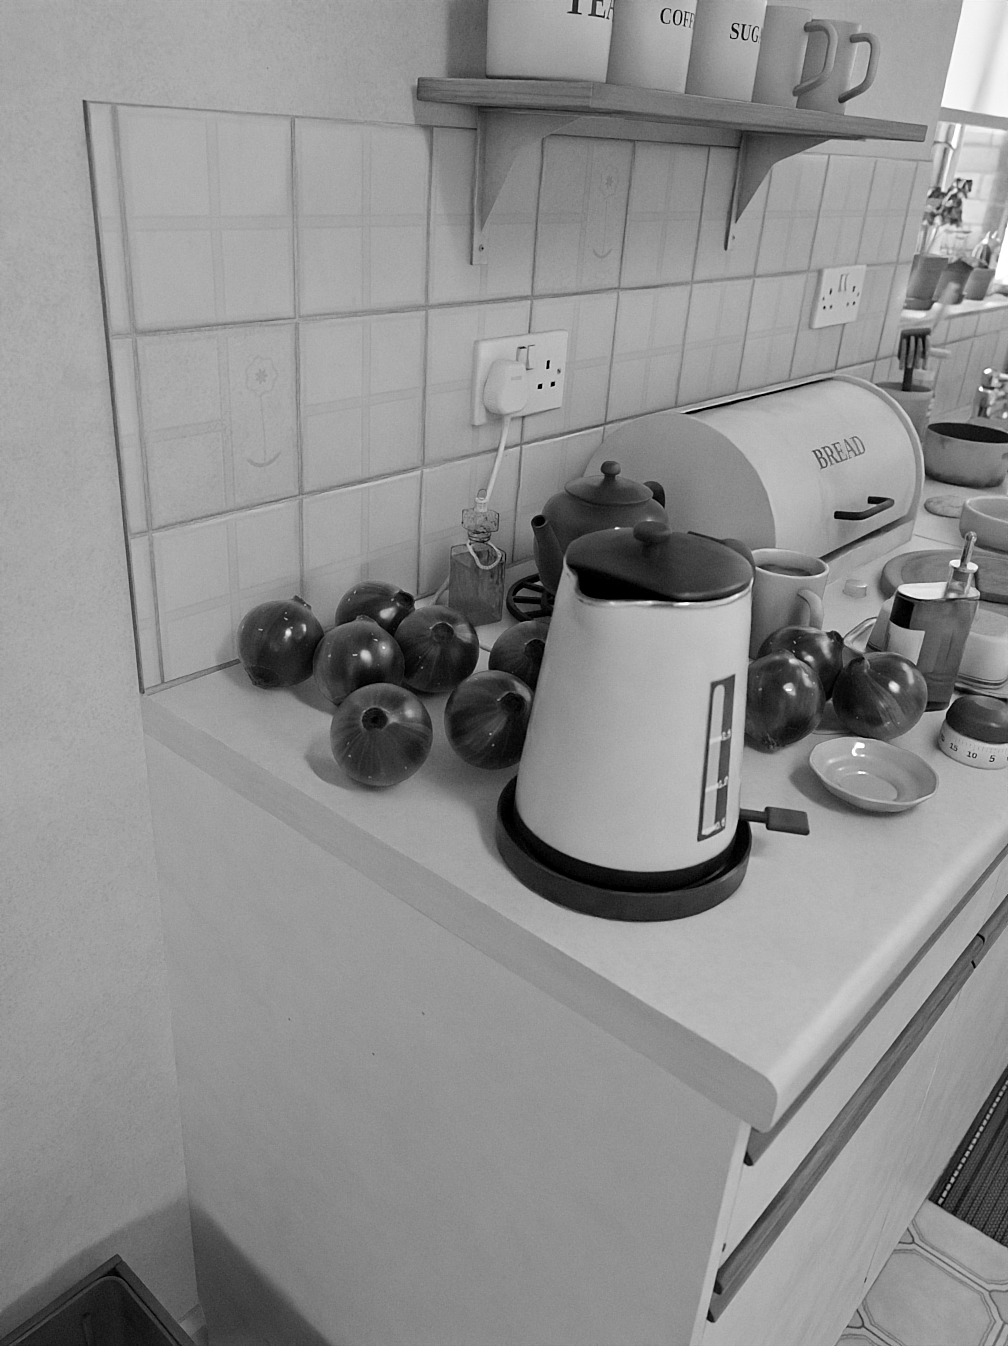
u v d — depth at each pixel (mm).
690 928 703
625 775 677
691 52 1034
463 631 944
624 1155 696
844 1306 1203
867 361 1837
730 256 1405
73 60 727
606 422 1323
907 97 1639
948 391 2180
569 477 1303
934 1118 1236
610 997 660
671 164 1246
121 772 958
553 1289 796
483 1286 861
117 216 779
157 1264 1232
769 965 676
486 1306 867
